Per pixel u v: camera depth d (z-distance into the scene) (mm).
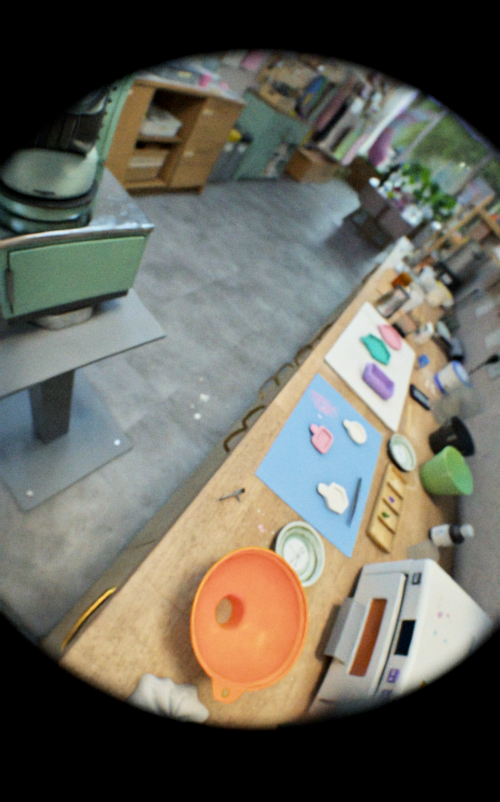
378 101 5028
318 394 697
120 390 1389
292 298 2652
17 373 484
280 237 3170
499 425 900
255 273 2529
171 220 2275
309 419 639
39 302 461
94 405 1275
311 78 3180
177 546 383
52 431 1041
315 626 422
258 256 2704
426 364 1127
